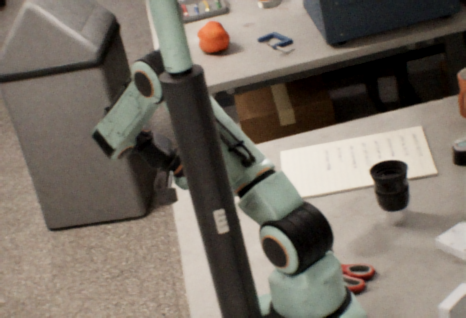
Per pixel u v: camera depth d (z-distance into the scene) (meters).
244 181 1.389
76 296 3.429
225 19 2.870
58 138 3.663
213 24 2.631
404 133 2.225
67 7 3.586
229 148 1.394
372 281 1.790
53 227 3.834
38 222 3.936
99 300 3.378
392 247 1.868
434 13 2.509
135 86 1.474
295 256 1.362
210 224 1.294
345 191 2.074
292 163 2.213
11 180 4.309
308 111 3.390
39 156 3.702
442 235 1.832
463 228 1.837
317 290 1.386
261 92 3.546
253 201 1.391
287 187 1.394
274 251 1.378
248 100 3.511
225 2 2.996
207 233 1.303
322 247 1.385
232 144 1.398
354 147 2.217
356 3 2.475
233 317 1.356
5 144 4.648
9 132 4.758
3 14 6.393
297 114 3.392
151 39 5.457
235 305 1.346
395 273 1.796
